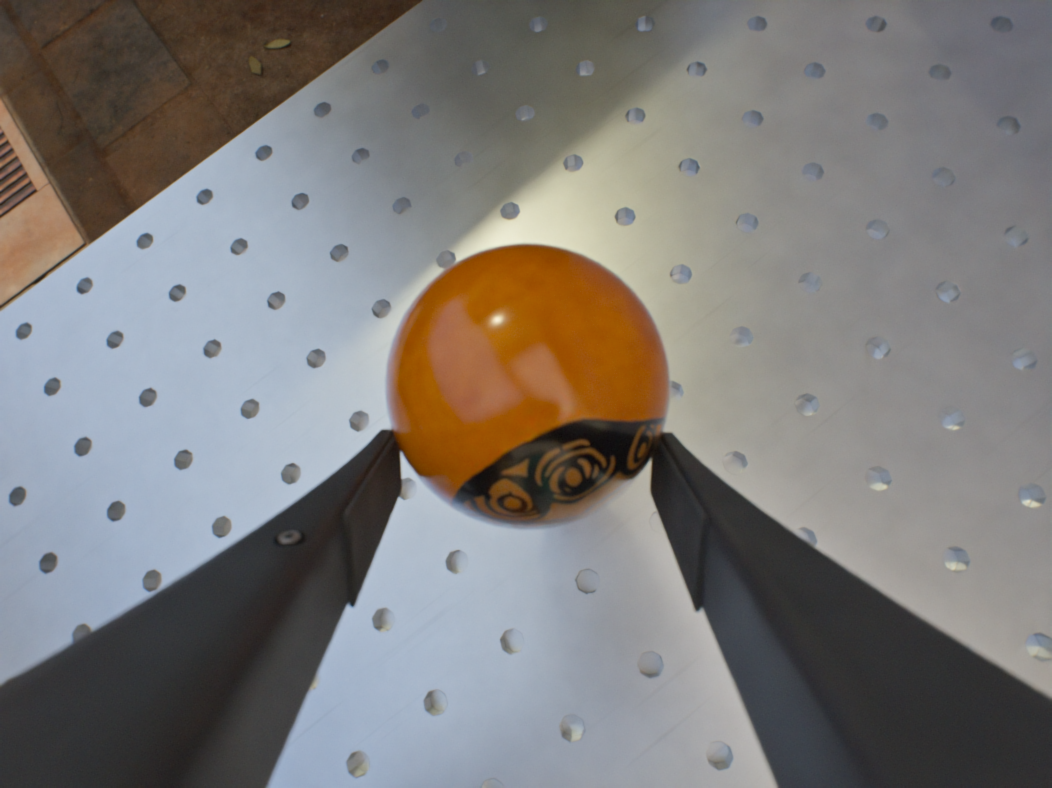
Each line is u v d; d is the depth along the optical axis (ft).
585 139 1.370
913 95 1.288
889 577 1.067
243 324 1.373
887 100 1.293
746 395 1.180
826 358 1.177
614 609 1.117
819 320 1.197
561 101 1.404
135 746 0.189
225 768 0.213
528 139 1.391
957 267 1.185
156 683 0.214
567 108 1.397
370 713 1.130
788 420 1.158
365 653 1.158
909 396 1.138
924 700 0.208
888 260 1.207
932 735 0.194
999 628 1.025
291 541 0.310
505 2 1.498
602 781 1.050
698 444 1.169
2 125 5.128
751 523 0.334
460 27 1.498
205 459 1.303
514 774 1.071
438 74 1.471
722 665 1.069
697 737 1.047
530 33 1.464
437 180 1.397
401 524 1.210
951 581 1.052
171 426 1.334
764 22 1.393
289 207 1.434
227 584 0.274
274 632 0.258
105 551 1.282
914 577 1.062
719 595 0.326
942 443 1.110
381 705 1.130
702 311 1.234
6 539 1.321
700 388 1.196
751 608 0.281
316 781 1.113
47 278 1.481
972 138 1.246
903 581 1.063
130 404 1.362
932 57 1.304
